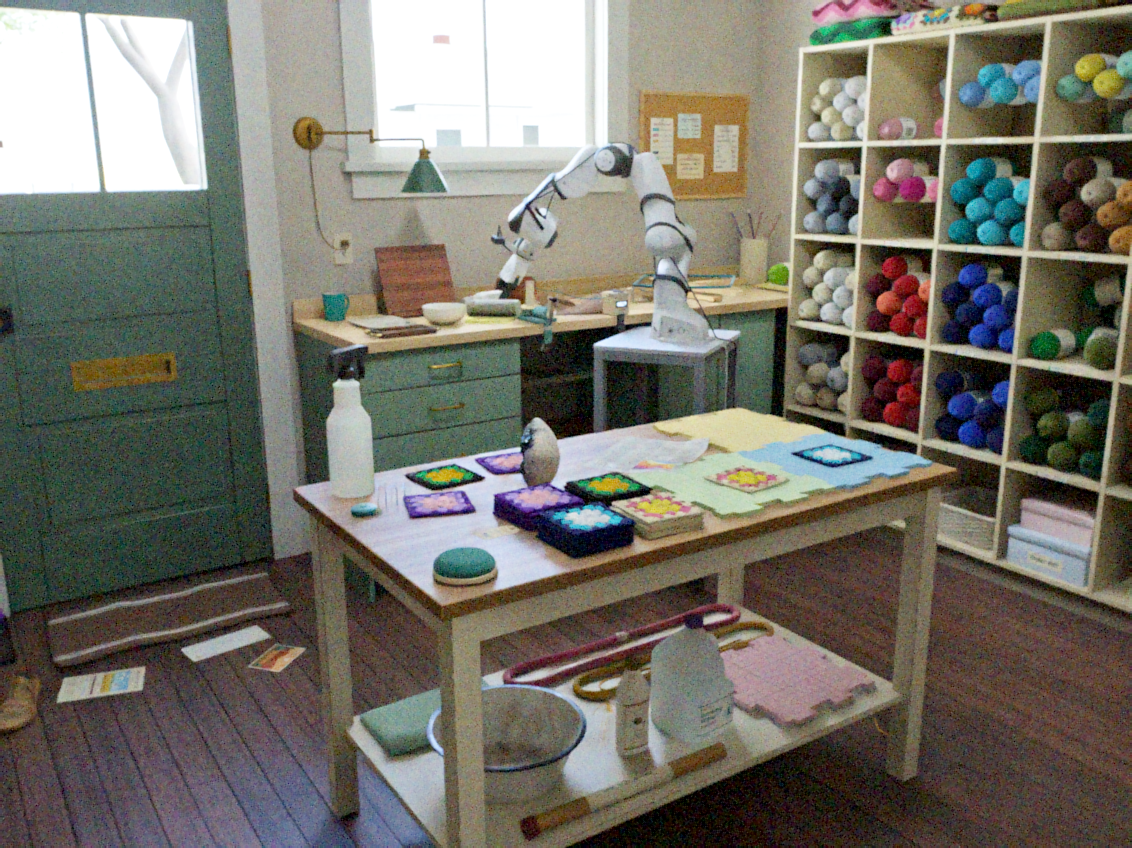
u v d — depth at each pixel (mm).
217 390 3516
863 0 3587
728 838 2188
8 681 2879
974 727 2608
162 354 3388
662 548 1782
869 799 2317
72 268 3195
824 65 3912
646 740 2121
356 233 3695
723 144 4528
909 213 3851
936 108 3790
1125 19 2985
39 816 2280
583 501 1921
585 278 4238
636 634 2625
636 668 2073
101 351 3286
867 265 3781
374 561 1771
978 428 3482
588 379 4245
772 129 4541
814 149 3972
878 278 3737
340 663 2188
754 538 1957
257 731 2615
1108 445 3057
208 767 2461
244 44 3334
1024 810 2274
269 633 3161
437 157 3879
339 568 2141
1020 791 2343
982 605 3320
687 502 1908
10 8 2963
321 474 3623
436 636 3133
